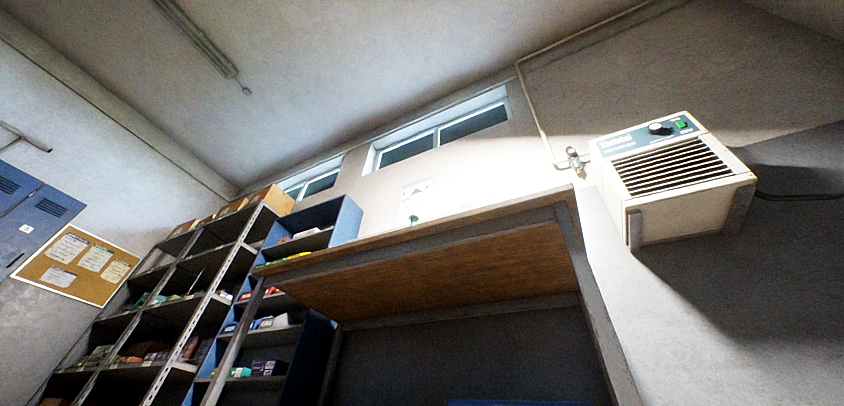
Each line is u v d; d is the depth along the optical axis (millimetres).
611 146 1396
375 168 3327
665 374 1062
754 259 1140
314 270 1310
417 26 2828
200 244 3502
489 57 2981
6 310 2576
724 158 1113
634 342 1160
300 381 1624
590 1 2564
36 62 3140
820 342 936
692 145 1247
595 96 2132
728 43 1846
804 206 1166
